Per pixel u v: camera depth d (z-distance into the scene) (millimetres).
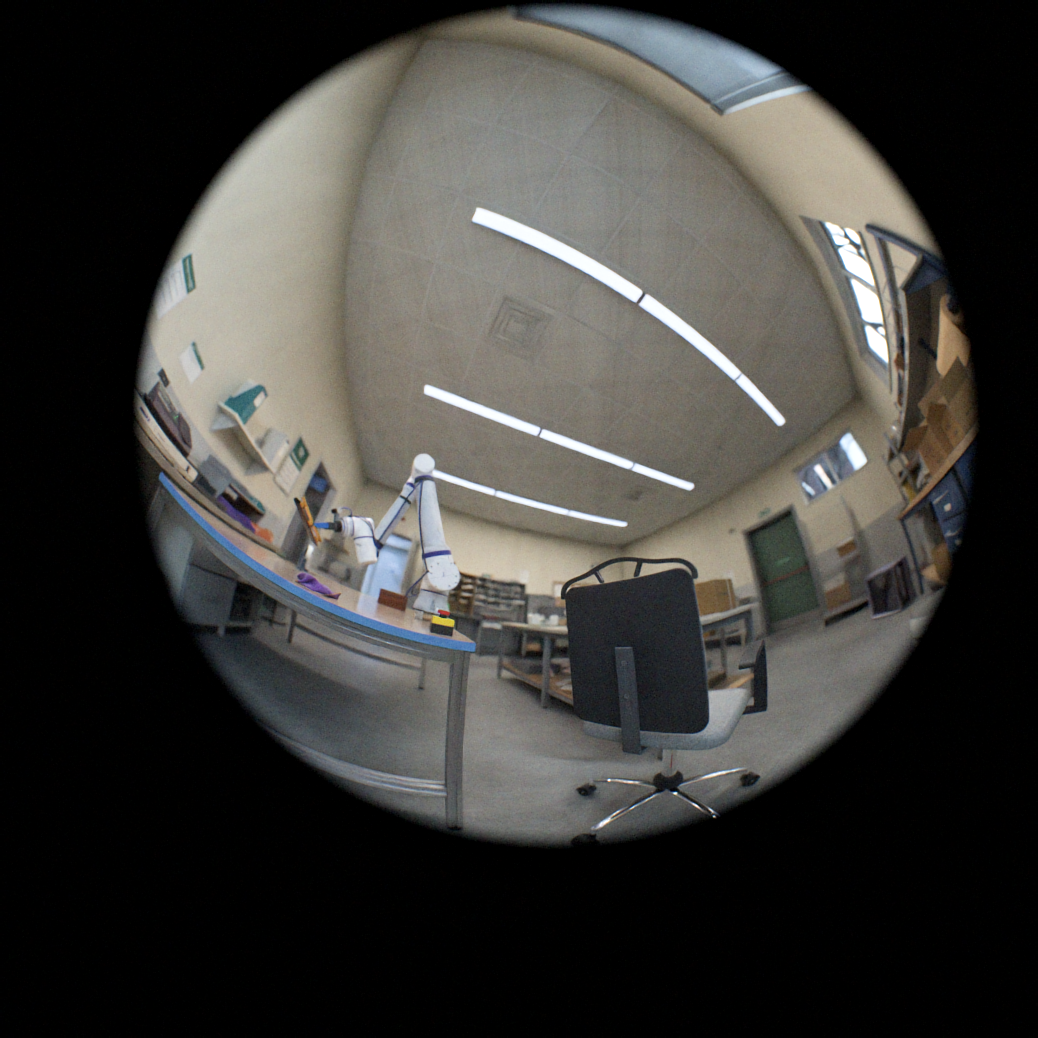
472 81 621
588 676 490
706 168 1079
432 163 1137
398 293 1963
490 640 3938
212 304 428
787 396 2631
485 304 2105
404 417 3227
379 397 2956
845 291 1184
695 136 893
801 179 563
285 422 1599
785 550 3041
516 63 525
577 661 538
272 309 996
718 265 1672
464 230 1601
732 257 1589
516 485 4387
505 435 3412
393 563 5125
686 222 1458
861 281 860
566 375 2668
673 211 1412
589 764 480
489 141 1062
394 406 3074
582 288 1982
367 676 1042
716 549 4250
